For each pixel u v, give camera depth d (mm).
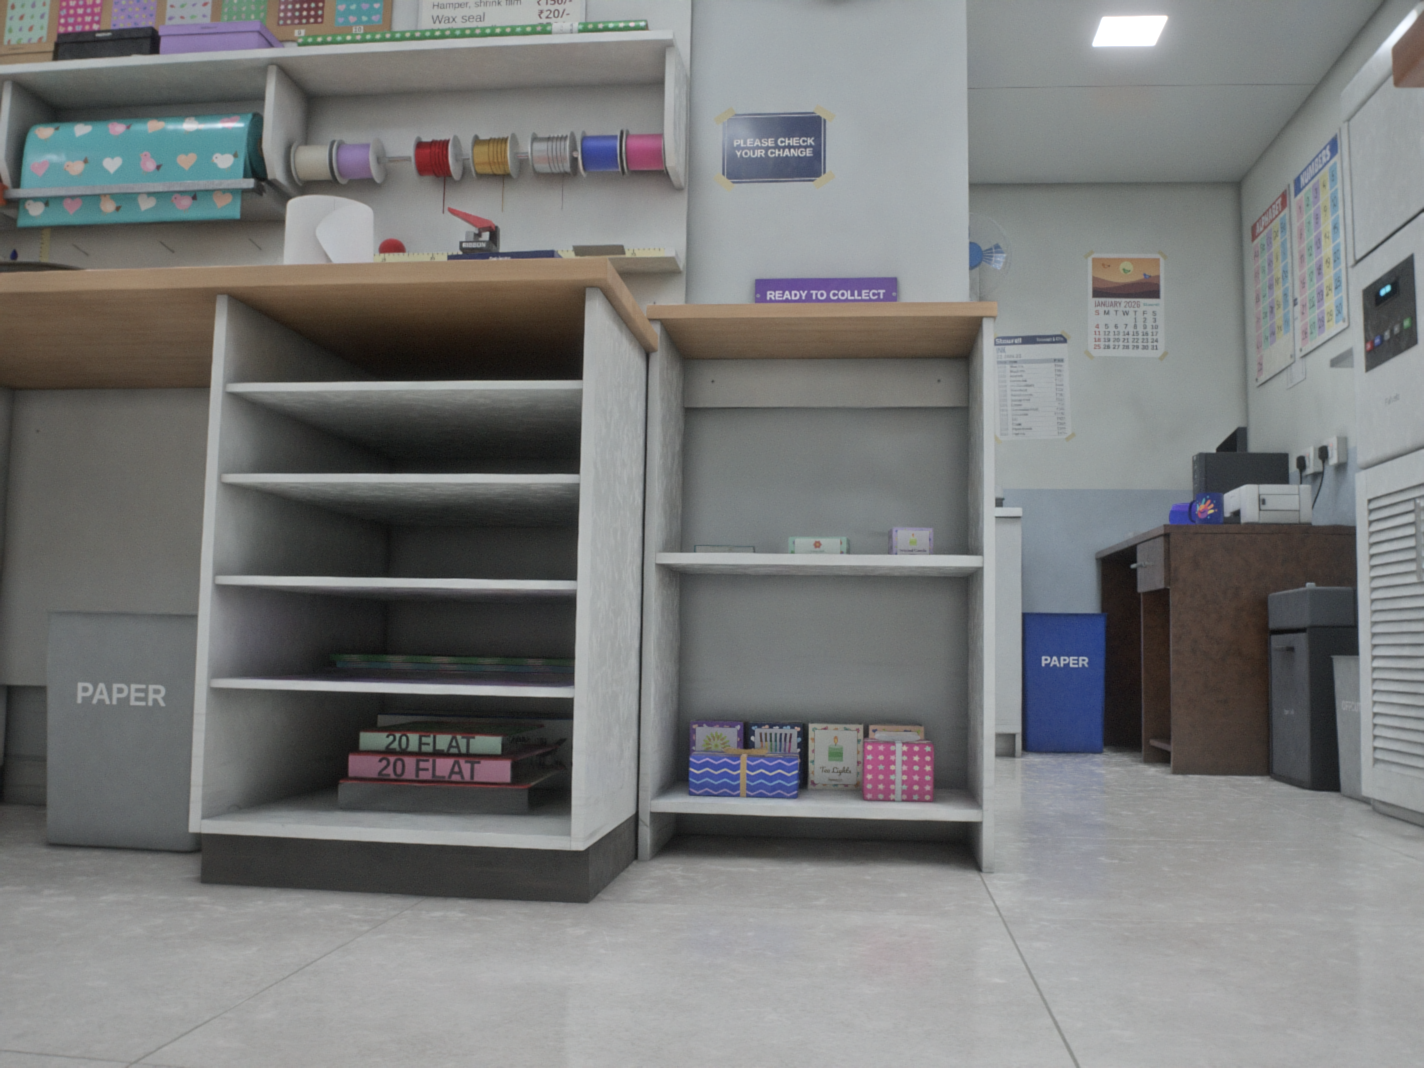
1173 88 4356
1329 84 4162
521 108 2695
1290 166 4569
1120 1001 1348
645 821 2209
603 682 1930
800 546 2311
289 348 2150
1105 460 5163
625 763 2113
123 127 2638
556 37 2489
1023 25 3943
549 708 2554
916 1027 1250
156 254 2758
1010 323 5257
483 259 2040
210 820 1861
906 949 1580
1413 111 2745
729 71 2672
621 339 2052
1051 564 5149
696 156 2663
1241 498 4043
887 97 2630
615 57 2547
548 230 2663
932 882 2041
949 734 2497
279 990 1330
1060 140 4842
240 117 2616
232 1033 1178
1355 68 3931
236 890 1851
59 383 2644
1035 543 5164
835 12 2659
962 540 2529
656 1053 1158
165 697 2174
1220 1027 1251
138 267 2760
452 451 2514
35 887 1816
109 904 1722
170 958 1445
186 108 2783
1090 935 1666
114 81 2667
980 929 1698
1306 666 3489
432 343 2244
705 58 2681
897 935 1658
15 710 2719
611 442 1978
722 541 2582
